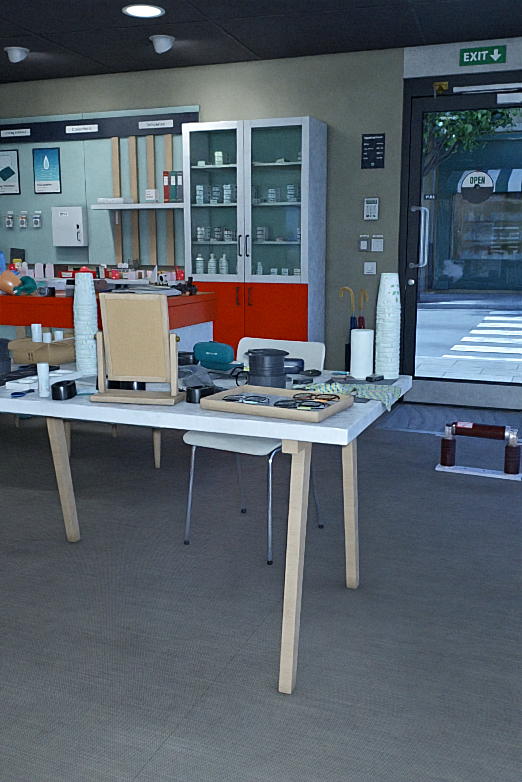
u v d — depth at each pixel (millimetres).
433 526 3264
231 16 4565
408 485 3814
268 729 1904
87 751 1821
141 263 6278
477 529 3231
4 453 4386
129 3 4317
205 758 1797
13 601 2581
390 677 2132
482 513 3421
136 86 6049
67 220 6371
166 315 2072
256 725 1920
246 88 5729
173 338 2086
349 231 5632
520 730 1901
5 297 4149
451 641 2324
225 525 3274
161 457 4307
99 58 5612
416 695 2047
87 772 1749
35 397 2190
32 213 6577
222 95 5806
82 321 2529
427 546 3050
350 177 5562
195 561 2905
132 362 2142
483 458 4291
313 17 4584
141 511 3444
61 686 2087
